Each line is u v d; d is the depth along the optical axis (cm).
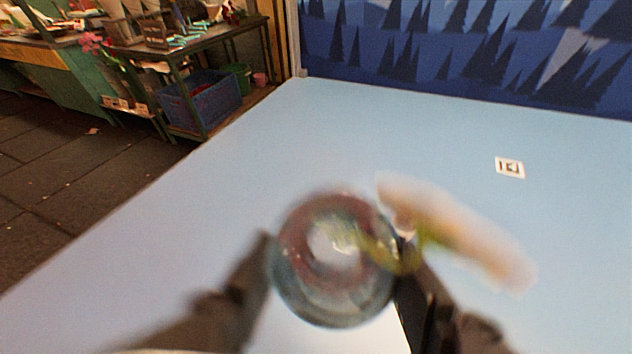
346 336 27.1
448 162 48.8
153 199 44.3
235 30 161.1
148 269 34.1
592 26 49.6
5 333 28.7
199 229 38.9
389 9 63.0
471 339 5.7
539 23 52.7
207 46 145.9
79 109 224.1
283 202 42.5
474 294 29.9
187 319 6.2
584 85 56.3
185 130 176.3
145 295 31.4
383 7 63.3
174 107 162.3
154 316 29.5
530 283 30.6
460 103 67.6
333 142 55.7
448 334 6.5
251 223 39.4
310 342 26.8
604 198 40.4
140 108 175.9
